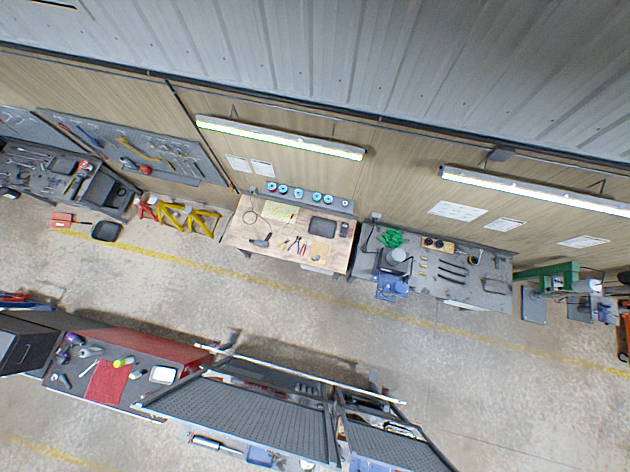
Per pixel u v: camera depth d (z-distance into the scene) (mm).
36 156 3418
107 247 3958
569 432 3209
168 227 4056
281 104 1663
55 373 2557
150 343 2995
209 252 3930
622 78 1054
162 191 4087
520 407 3293
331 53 1278
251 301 3705
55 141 3105
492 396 3331
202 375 2395
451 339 3543
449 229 2807
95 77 1865
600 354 3481
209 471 3096
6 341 2270
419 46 1147
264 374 3246
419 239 3052
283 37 1261
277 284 3779
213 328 3594
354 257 3708
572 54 1027
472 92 1289
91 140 2684
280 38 1270
